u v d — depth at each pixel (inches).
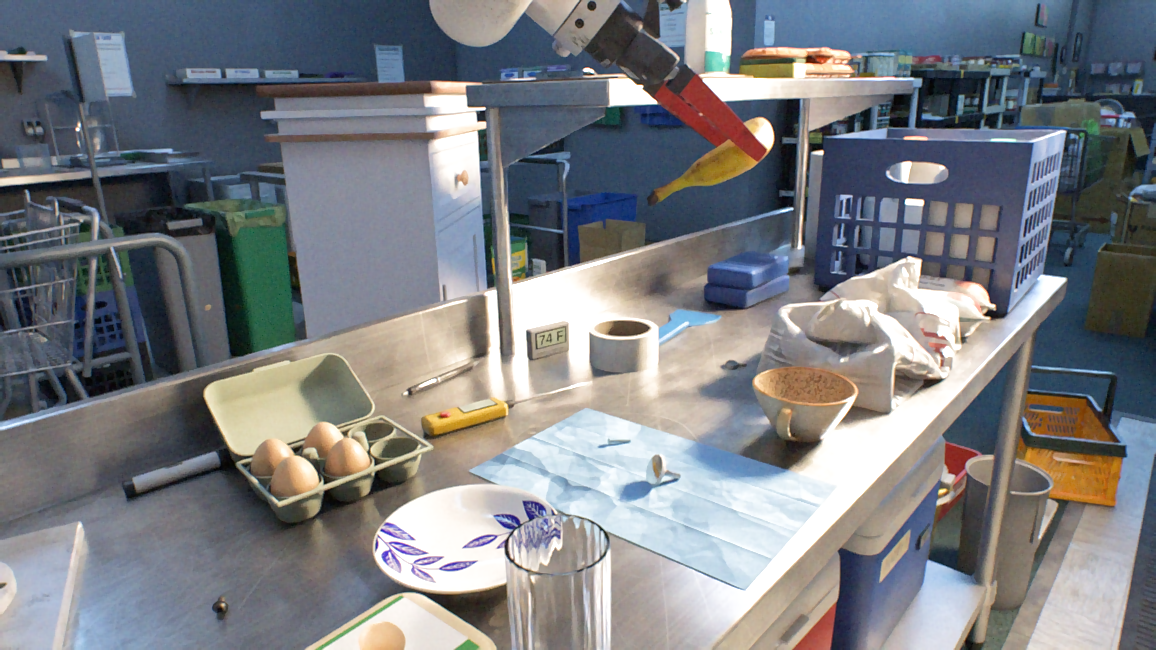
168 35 202.64
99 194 107.35
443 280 52.21
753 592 21.83
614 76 32.65
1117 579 75.43
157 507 27.17
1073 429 101.74
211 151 216.66
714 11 44.42
